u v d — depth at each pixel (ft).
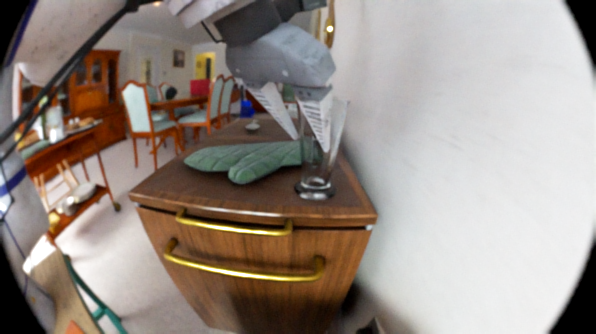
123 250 2.510
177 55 15.677
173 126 6.891
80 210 2.161
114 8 0.221
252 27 0.406
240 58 0.551
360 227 0.909
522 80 0.256
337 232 0.889
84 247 2.021
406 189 1.014
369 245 1.448
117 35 7.675
